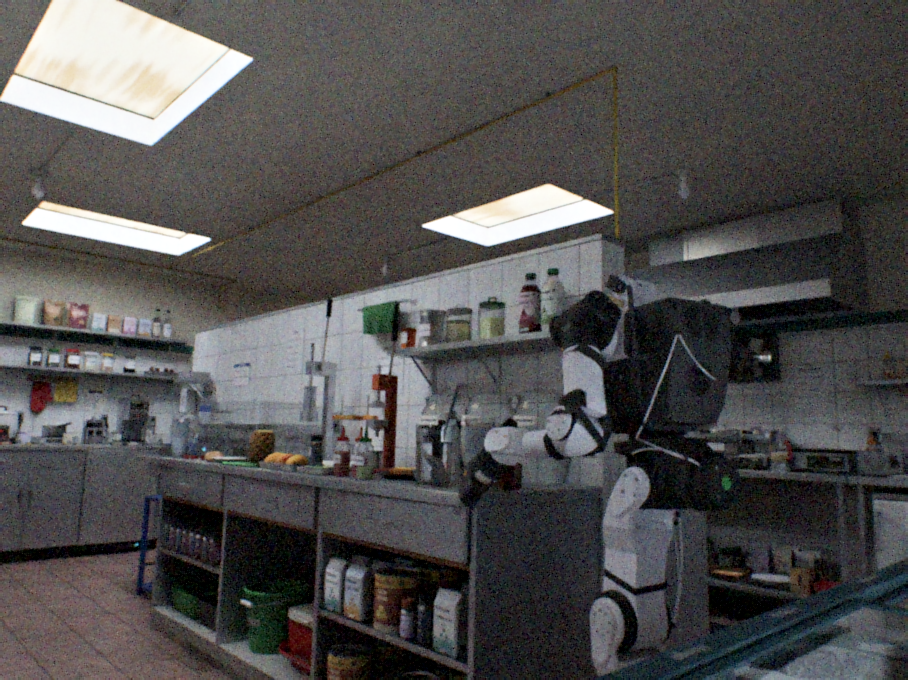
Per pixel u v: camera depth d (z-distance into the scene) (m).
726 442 4.468
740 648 0.696
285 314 4.183
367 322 3.354
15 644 3.260
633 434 1.671
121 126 3.565
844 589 0.970
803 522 4.381
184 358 6.826
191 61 3.118
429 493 2.042
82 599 4.133
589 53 2.687
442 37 2.604
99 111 3.496
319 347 3.841
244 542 3.145
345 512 2.371
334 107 3.188
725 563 4.448
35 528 5.250
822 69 2.759
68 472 5.440
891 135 3.331
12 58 2.832
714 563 4.528
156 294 6.693
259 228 5.137
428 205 4.523
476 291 2.935
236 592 3.097
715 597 4.612
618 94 3.001
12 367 5.637
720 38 2.565
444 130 3.400
